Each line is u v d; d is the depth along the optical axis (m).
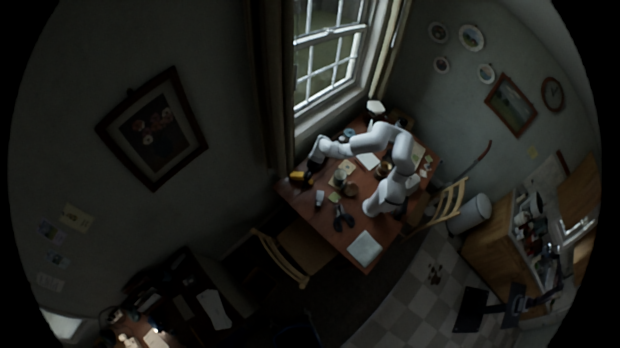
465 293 1.466
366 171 1.380
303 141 1.395
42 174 0.146
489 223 1.424
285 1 0.394
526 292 0.772
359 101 1.683
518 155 1.060
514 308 0.653
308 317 1.325
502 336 0.906
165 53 0.377
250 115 0.836
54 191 0.208
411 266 1.713
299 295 1.569
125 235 0.595
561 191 0.552
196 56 0.463
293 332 1.290
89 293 0.419
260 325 1.380
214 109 0.663
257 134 0.963
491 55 0.853
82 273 0.372
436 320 1.361
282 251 1.775
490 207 1.405
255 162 1.113
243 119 0.819
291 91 0.674
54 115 0.149
